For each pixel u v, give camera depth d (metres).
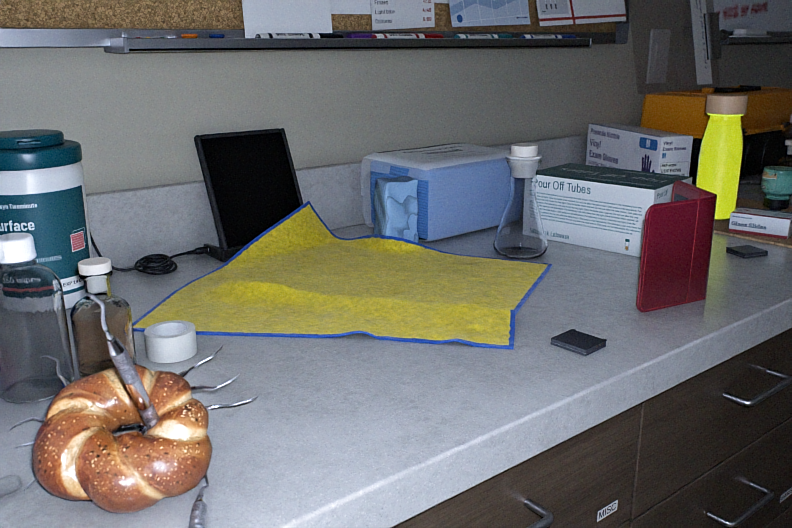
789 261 0.990
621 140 1.373
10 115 0.867
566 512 0.692
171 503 0.474
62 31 0.857
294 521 0.457
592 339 0.714
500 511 0.627
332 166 1.141
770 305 0.825
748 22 1.813
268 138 1.064
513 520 0.641
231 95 1.033
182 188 0.997
